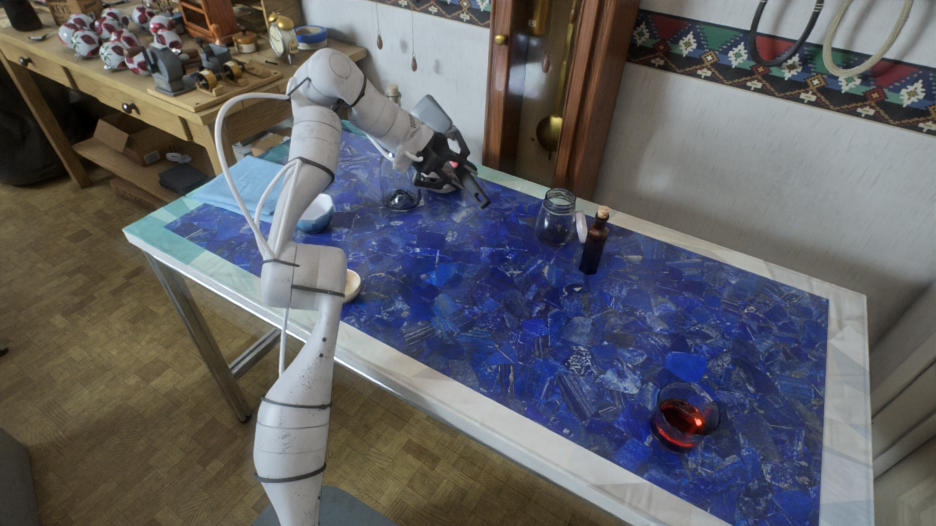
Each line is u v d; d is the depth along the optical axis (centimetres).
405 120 81.6
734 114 119.2
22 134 213.4
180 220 98.1
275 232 64.4
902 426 112.8
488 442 68.8
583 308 84.7
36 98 199.8
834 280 128.8
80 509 124.9
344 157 118.5
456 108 163.3
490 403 70.4
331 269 64.8
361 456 138.5
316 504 63.9
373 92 77.7
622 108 133.3
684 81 121.0
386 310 82.6
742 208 131.2
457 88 158.6
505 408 69.9
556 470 63.6
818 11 94.9
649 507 60.4
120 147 200.3
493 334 79.6
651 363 76.6
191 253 91.3
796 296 89.0
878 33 96.8
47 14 182.5
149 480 131.1
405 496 130.8
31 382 151.5
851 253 122.8
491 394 71.3
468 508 129.2
